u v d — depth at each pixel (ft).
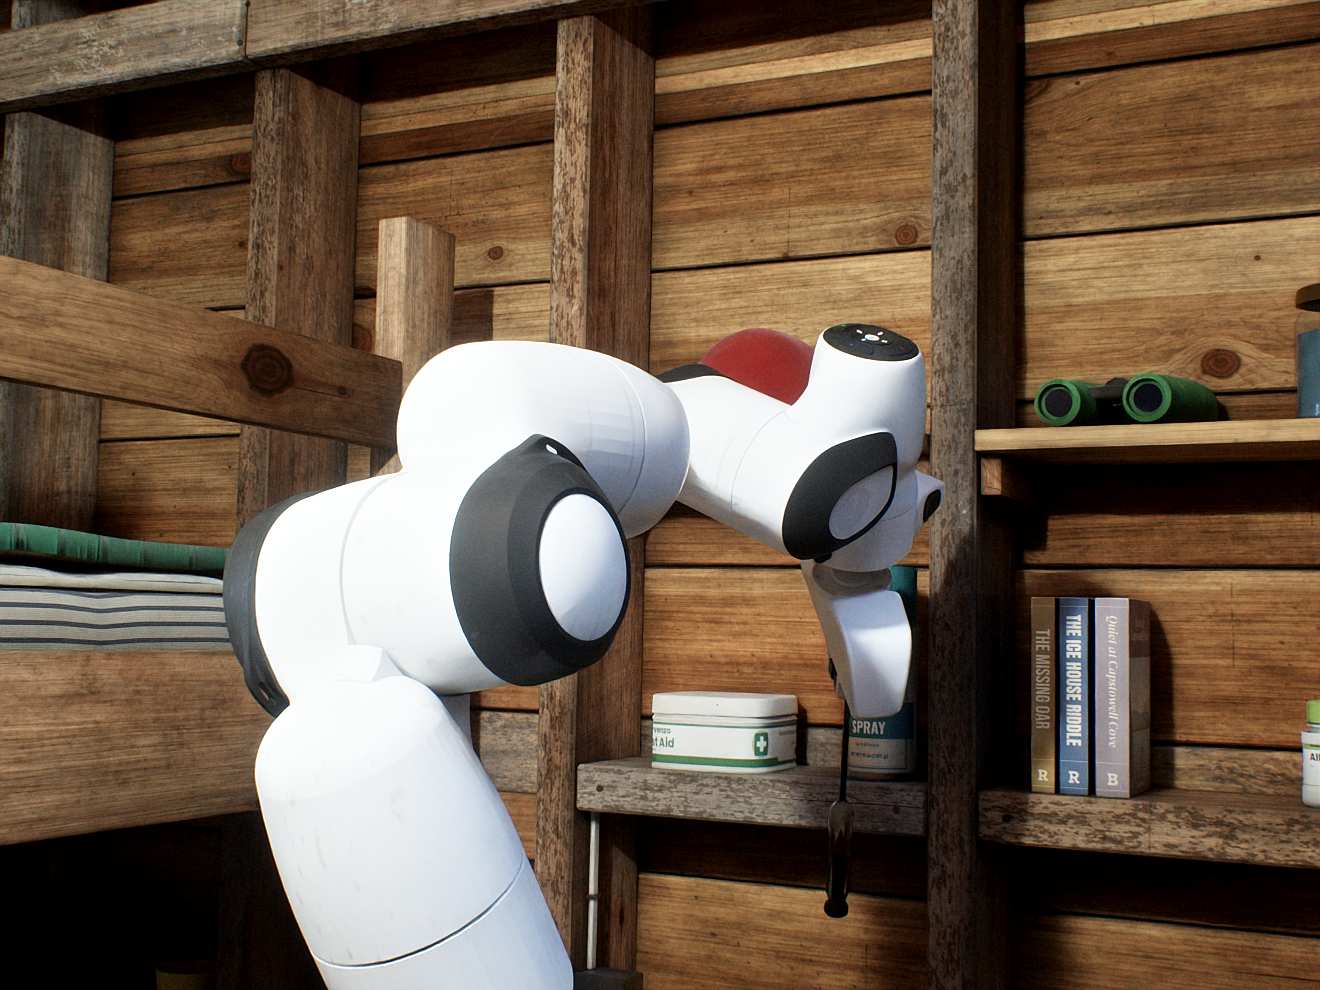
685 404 3.699
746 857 5.515
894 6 5.545
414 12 5.656
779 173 5.682
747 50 5.782
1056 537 5.140
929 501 4.093
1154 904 4.912
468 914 2.381
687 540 5.717
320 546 2.520
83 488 6.914
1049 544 5.148
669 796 5.127
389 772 2.326
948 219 4.876
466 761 2.437
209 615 4.741
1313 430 4.329
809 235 5.610
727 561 5.641
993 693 4.907
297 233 6.148
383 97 6.492
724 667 5.609
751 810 4.999
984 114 4.947
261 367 4.716
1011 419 5.176
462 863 2.376
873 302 5.484
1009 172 5.217
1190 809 4.427
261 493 5.962
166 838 6.658
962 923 4.672
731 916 5.520
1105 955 4.963
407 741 2.350
